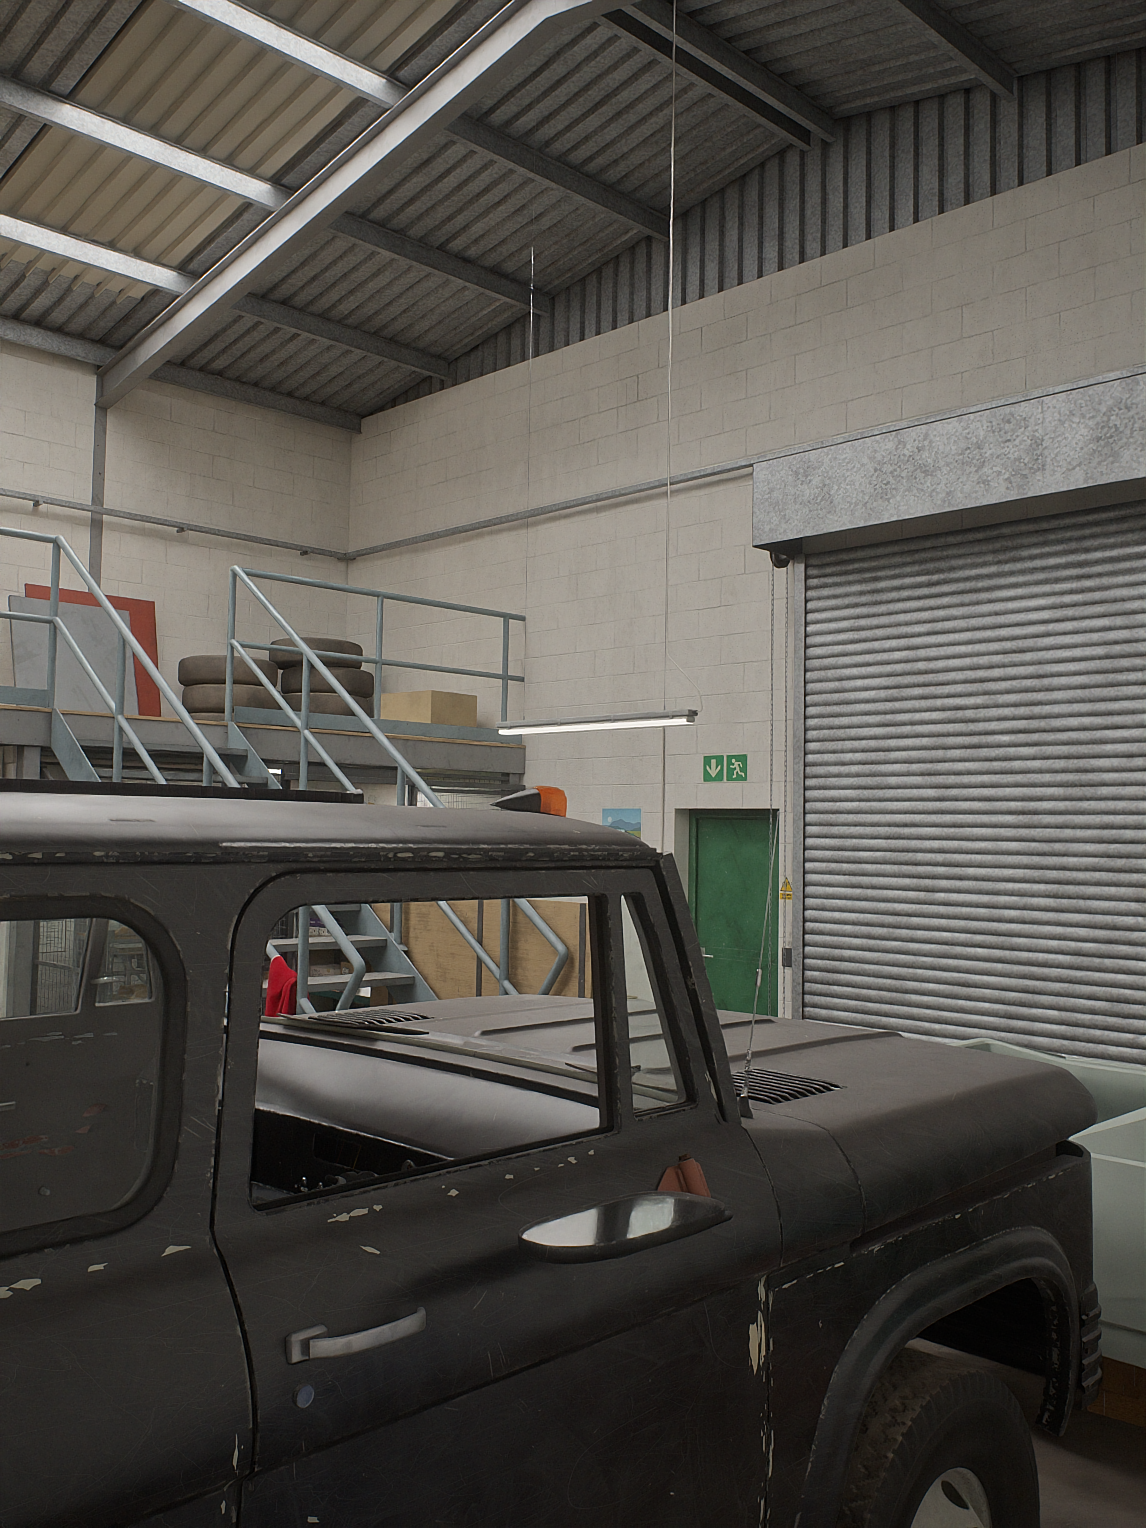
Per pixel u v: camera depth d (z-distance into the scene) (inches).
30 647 391.30
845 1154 94.65
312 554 473.39
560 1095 103.16
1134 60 287.49
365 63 306.96
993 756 295.91
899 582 315.50
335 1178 88.46
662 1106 85.14
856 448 305.57
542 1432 71.35
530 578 413.07
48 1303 54.17
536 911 258.04
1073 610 284.70
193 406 442.64
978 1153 105.91
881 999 312.69
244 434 455.73
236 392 447.24
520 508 418.20
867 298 330.17
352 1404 61.20
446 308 415.59
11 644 388.65
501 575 422.92
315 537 474.52
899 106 329.39
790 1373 88.18
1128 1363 148.43
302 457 471.76
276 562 462.91
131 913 60.42
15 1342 52.43
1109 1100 212.01
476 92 294.53
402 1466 64.50
